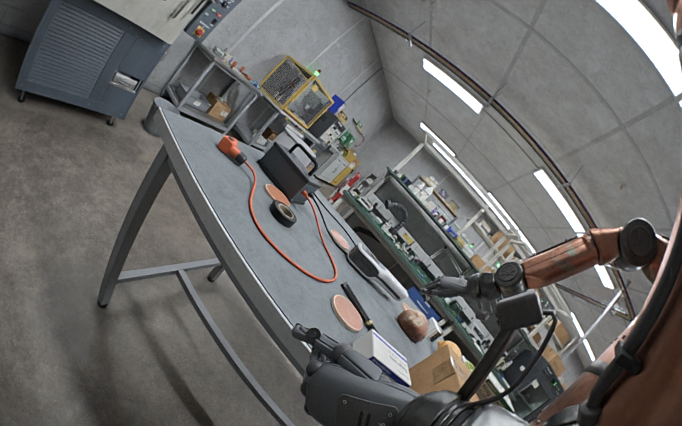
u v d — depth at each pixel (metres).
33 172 0.556
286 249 0.450
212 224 0.346
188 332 0.889
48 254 0.512
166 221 1.232
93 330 0.537
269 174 0.671
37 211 0.527
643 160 0.884
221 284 1.272
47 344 0.350
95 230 0.780
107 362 0.510
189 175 0.368
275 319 0.308
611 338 2.525
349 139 6.481
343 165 6.550
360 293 0.577
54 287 0.480
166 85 2.164
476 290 0.479
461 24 1.908
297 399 1.048
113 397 0.444
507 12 1.283
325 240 0.664
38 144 0.619
